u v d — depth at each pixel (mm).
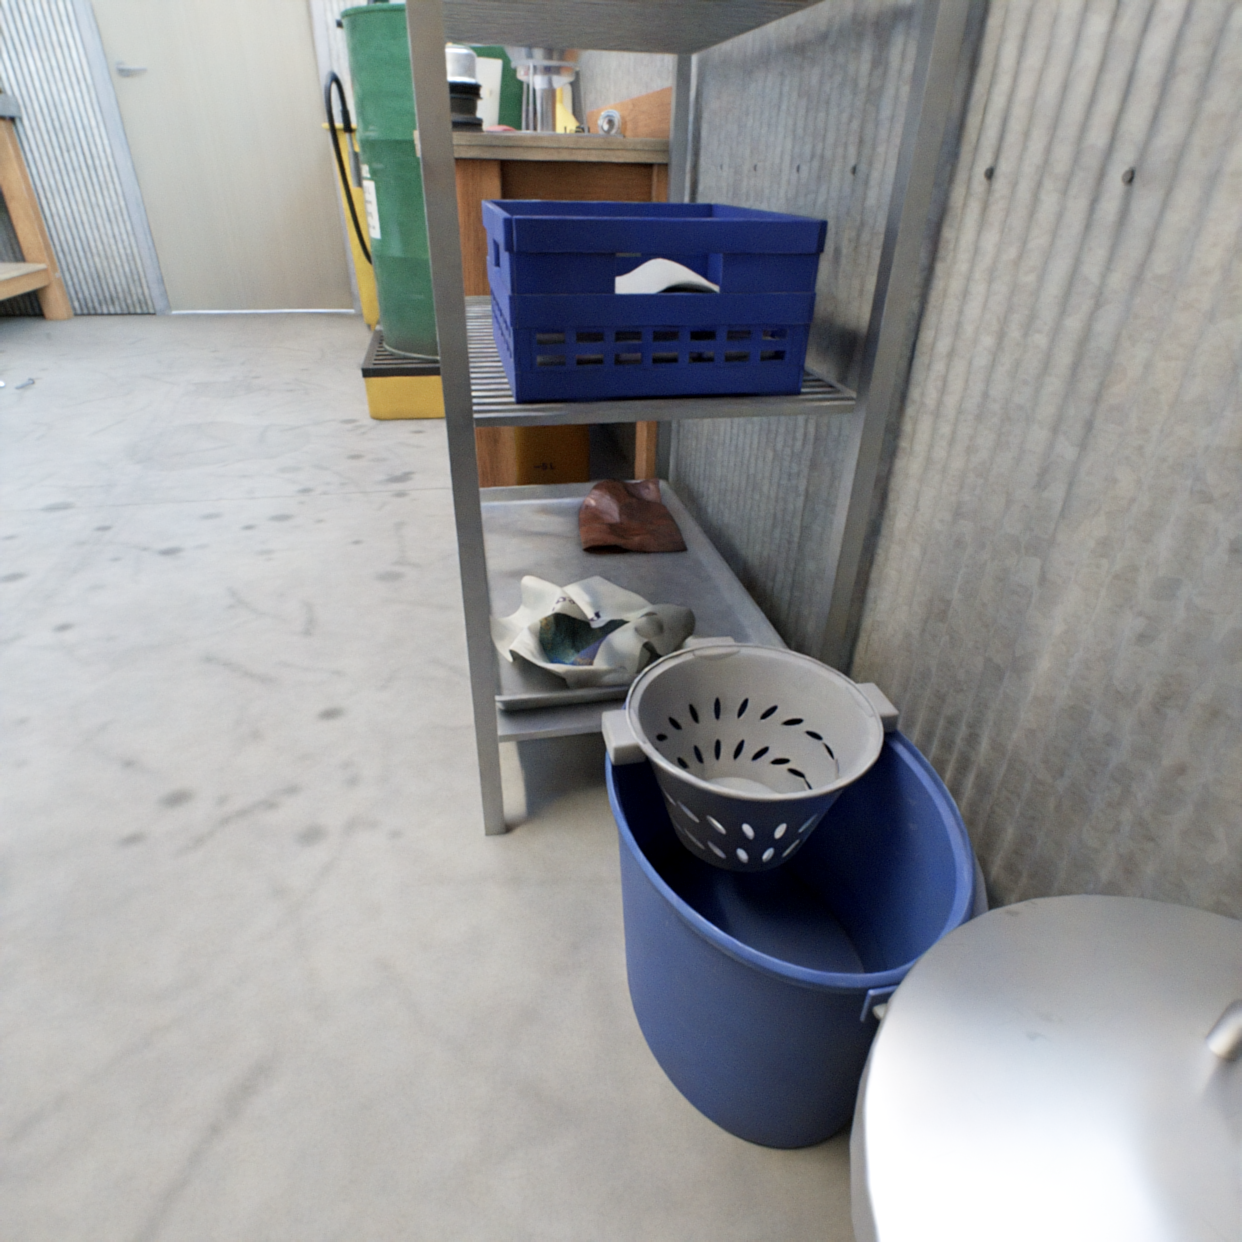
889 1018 292
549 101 1405
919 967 311
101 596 1417
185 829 933
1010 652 654
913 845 670
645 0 827
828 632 882
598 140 1321
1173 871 509
